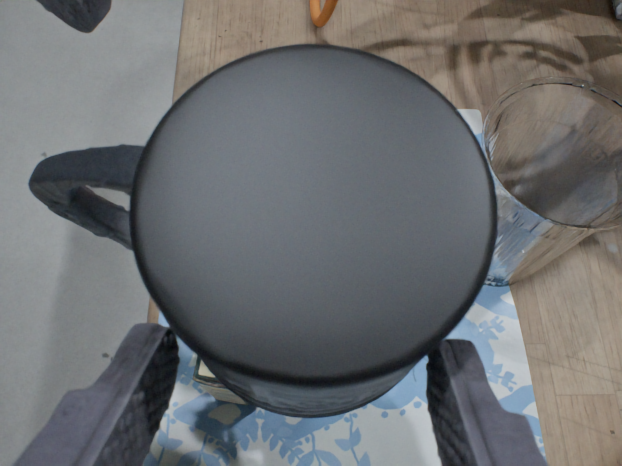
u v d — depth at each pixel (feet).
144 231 0.384
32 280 4.293
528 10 1.670
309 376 0.355
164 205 0.390
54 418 0.376
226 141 0.407
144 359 0.446
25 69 5.161
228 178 0.398
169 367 0.497
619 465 1.135
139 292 4.271
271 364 0.357
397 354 0.360
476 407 0.401
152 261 0.377
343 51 0.434
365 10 1.655
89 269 4.341
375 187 0.398
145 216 0.387
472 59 1.584
